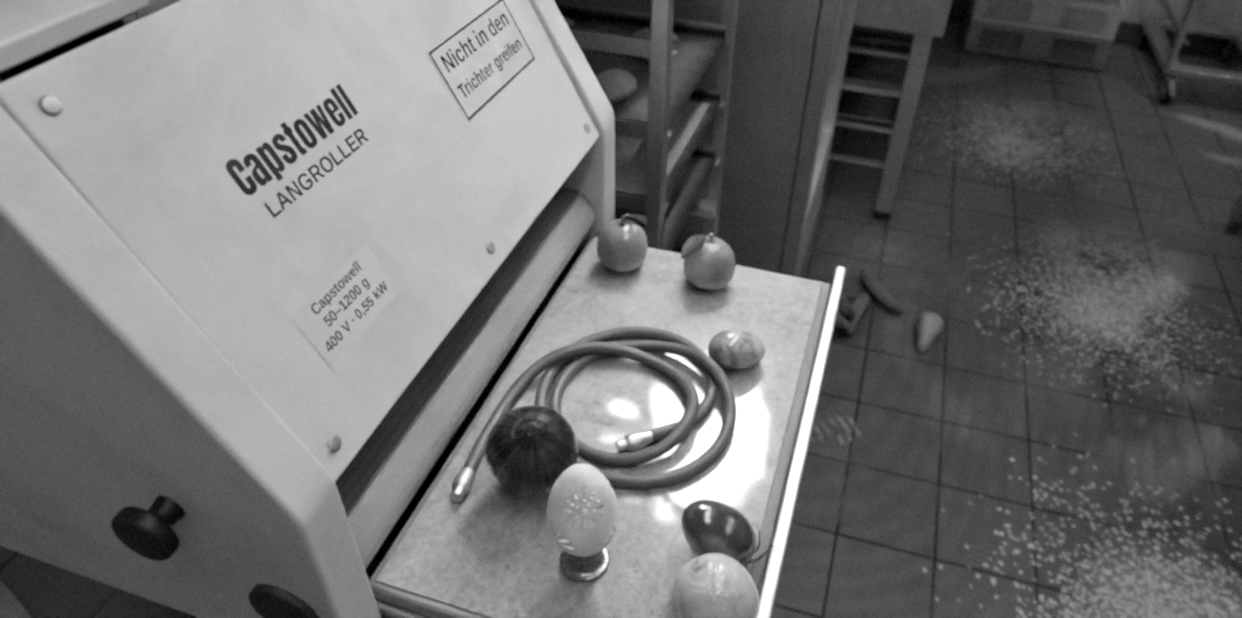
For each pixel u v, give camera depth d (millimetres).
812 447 1905
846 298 2337
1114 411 2020
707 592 579
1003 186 2850
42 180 429
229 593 617
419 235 665
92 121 459
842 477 1839
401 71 682
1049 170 2946
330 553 557
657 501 714
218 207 517
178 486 534
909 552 1692
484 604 633
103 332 448
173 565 617
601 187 986
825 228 2610
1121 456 1907
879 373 2103
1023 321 2281
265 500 509
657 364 831
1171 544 1720
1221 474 1871
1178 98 3470
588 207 997
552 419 682
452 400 740
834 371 2104
